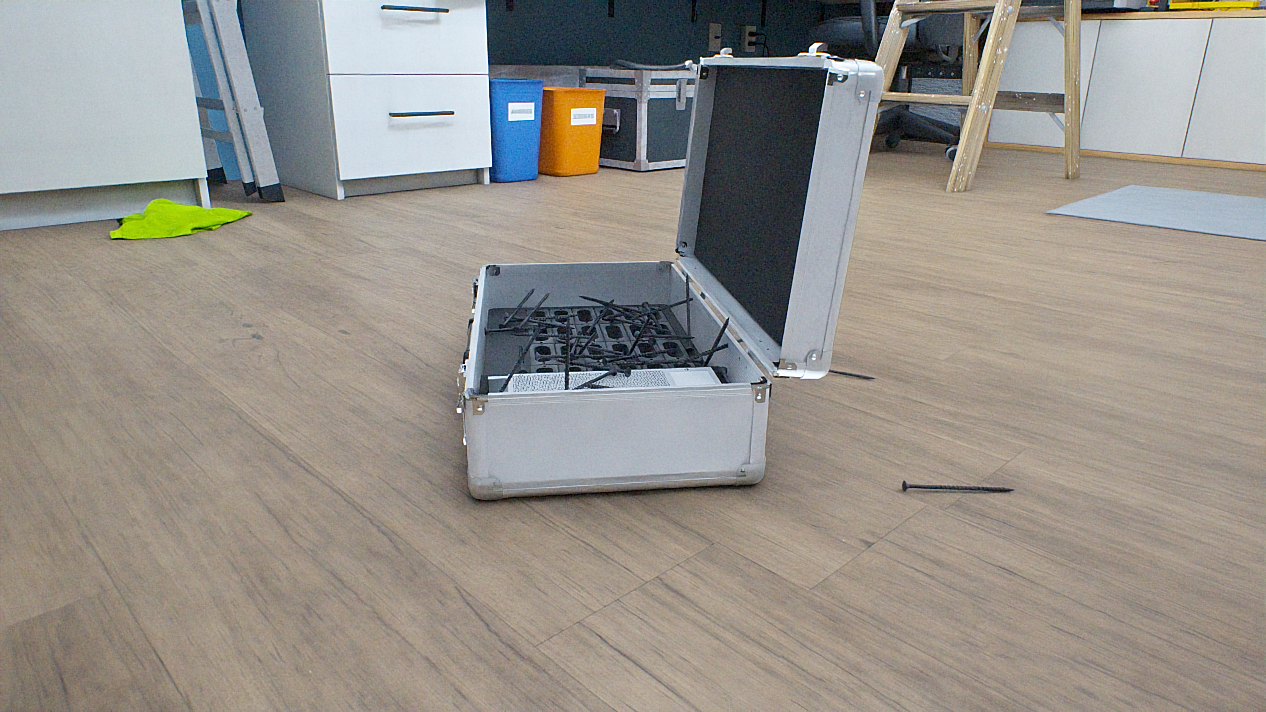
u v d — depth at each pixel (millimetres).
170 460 759
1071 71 2675
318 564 608
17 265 1445
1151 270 1551
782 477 748
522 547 634
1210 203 2334
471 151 2381
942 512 694
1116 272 1530
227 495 701
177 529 649
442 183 2408
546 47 3154
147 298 1262
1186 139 3334
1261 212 2199
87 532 642
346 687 490
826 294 675
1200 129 3292
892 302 1309
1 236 1671
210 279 1374
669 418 692
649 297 1130
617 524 668
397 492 711
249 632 535
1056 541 654
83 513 669
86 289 1305
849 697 489
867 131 634
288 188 2334
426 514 677
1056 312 1271
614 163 2858
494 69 2920
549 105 2575
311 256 1544
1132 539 658
